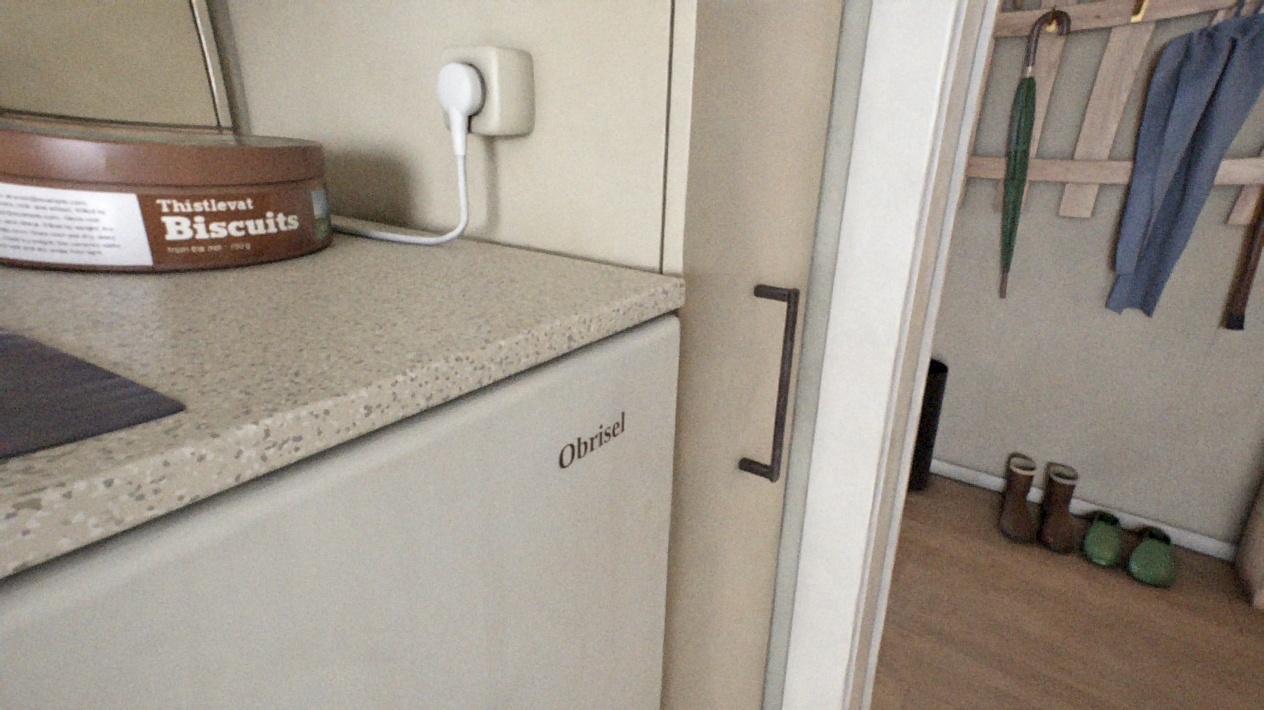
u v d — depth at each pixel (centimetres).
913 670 175.0
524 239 60.5
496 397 35.1
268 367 30.0
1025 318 242.5
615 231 54.7
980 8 70.9
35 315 35.8
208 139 52.4
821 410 82.4
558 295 43.6
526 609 40.8
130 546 22.7
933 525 237.5
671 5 47.6
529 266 51.4
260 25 73.6
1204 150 200.1
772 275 68.3
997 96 231.1
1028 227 235.3
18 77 65.0
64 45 66.6
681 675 69.4
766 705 100.5
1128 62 211.0
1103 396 235.8
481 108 54.1
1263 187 204.1
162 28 71.3
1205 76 196.2
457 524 34.2
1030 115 219.7
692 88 48.3
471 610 36.5
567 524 42.6
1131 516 239.7
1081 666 181.0
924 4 66.2
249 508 25.2
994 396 254.5
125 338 33.0
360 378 29.2
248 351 31.8
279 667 27.5
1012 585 208.9
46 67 66.0
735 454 69.8
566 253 58.2
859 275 75.9
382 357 31.7
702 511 65.5
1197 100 197.0
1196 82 198.0
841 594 87.3
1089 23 212.3
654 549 53.7
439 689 35.7
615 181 53.5
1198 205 204.1
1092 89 216.4
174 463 22.8
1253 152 204.8
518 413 36.4
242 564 25.3
